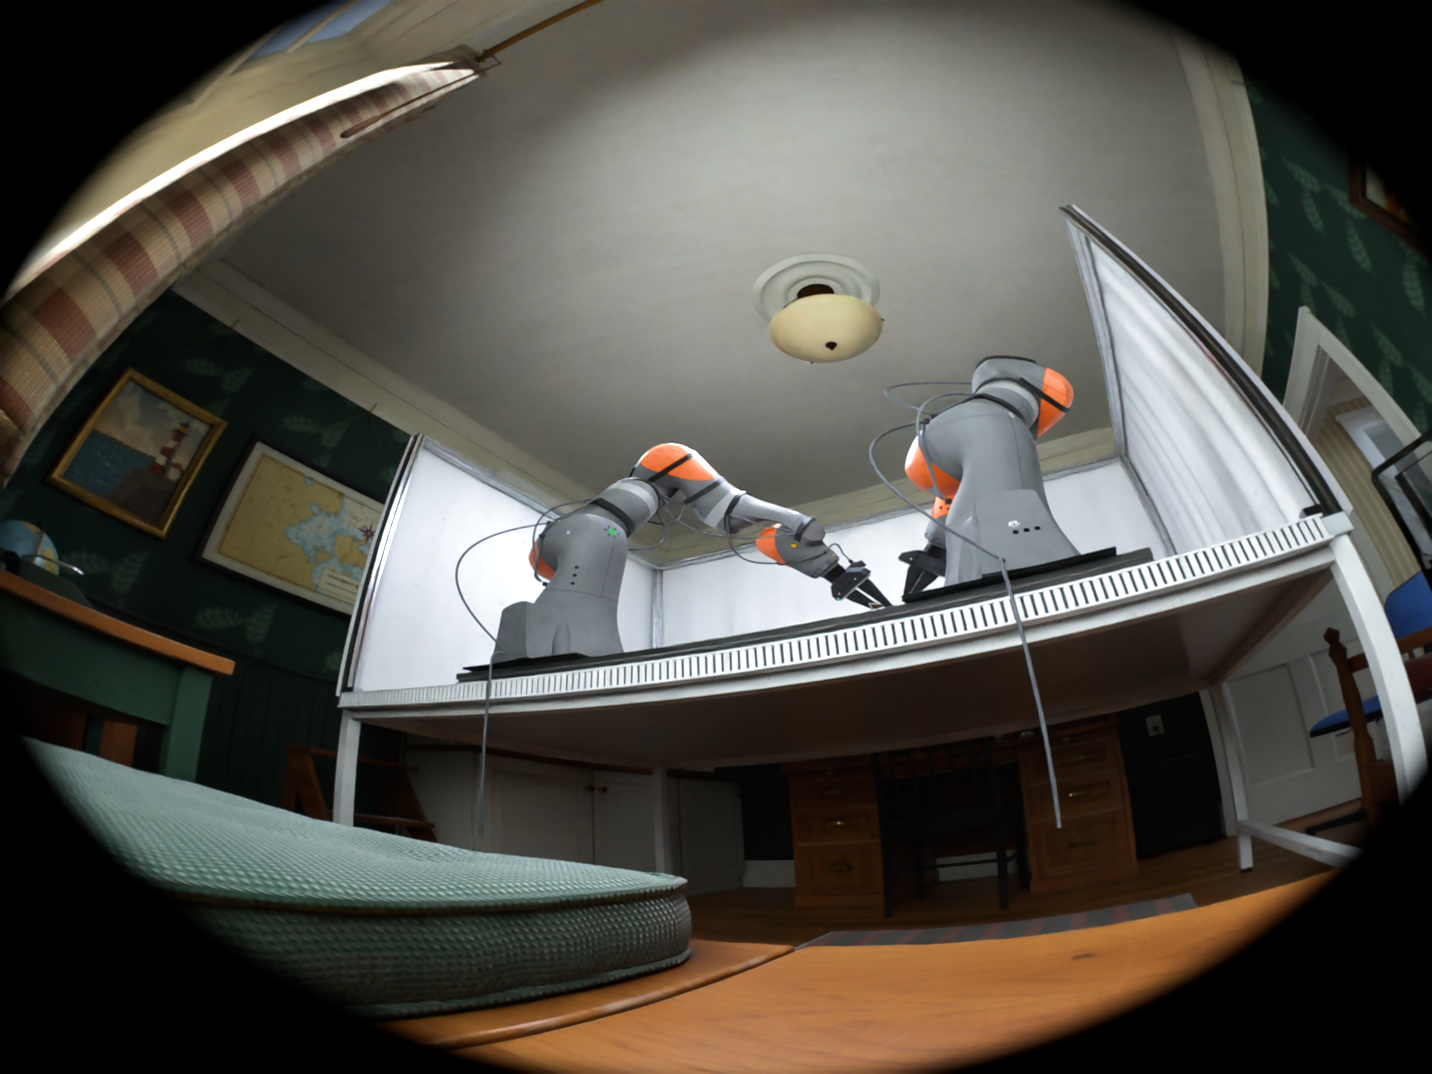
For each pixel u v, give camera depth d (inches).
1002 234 83.27
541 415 121.66
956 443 40.23
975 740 98.29
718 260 89.11
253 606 70.96
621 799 91.93
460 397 115.02
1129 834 63.22
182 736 20.38
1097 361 109.55
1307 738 68.38
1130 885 54.86
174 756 19.46
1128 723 95.31
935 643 31.11
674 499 152.70
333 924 4.06
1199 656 45.79
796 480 146.75
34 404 11.42
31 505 45.25
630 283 92.59
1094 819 67.13
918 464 43.28
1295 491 30.39
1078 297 94.56
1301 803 62.24
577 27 50.35
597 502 58.86
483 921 5.52
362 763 67.38
